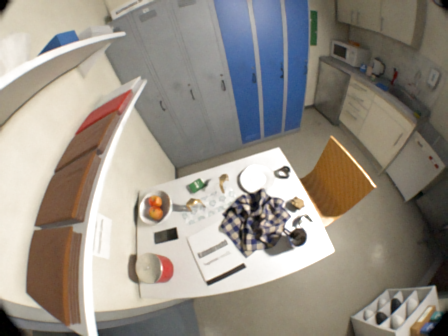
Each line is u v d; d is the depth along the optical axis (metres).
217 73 1.218
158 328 0.804
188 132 1.623
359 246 0.957
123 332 0.720
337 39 1.400
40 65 0.137
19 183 0.194
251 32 0.984
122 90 0.664
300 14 0.867
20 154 0.212
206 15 0.823
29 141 0.255
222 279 0.557
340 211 0.814
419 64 0.540
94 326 0.104
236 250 0.633
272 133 1.927
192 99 1.352
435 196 0.596
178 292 0.539
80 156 0.357
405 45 0.598
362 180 0.620
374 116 1.166
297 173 1.617
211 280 0.560
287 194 0.761
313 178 1.035
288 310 0.809
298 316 0.749
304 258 0.544
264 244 0.627
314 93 2.092
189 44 0.974
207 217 0.771
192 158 1.932
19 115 0.203
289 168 0.815
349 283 0.785
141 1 0.664
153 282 0.488
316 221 0.635
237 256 0.615
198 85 1.263
